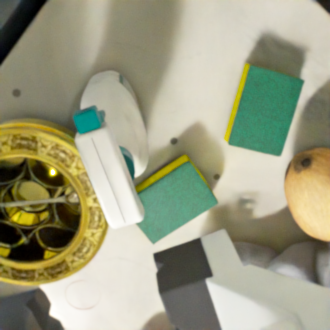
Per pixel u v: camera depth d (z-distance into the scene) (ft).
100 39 1.784
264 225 2.112
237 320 0.238
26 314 0.266
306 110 1.955
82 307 2.163
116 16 1.761
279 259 1.964
